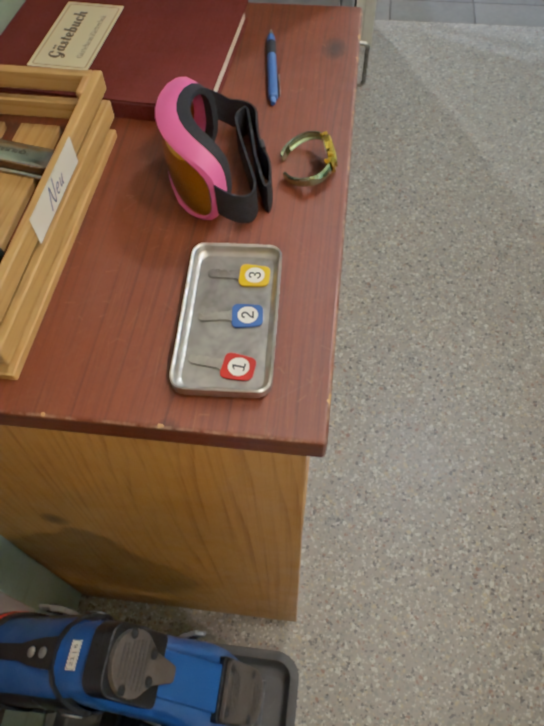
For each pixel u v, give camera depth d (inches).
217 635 45.39
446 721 42.21
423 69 80.75
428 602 46.26
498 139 73.25
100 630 20.39
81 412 18.82
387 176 70.38
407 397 55.40
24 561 37.10
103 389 19.23
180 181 21.75
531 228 65.71
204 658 24.36
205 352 19.68
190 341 19.91
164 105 21.50
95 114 23.66
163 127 20.89
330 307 20.69
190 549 31.19
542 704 42.61
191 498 24.33
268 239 22.36
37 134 25.18
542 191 68.56
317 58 28.08
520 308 60.26
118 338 20.23
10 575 35.50
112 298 21.10
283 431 18.34
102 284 21.43
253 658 43.27
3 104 24.53
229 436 18.42
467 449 52.64
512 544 48.37
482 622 45.45
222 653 25.56
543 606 45.93
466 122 75.00
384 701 42.92
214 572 34.97
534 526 49.07
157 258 22.00
